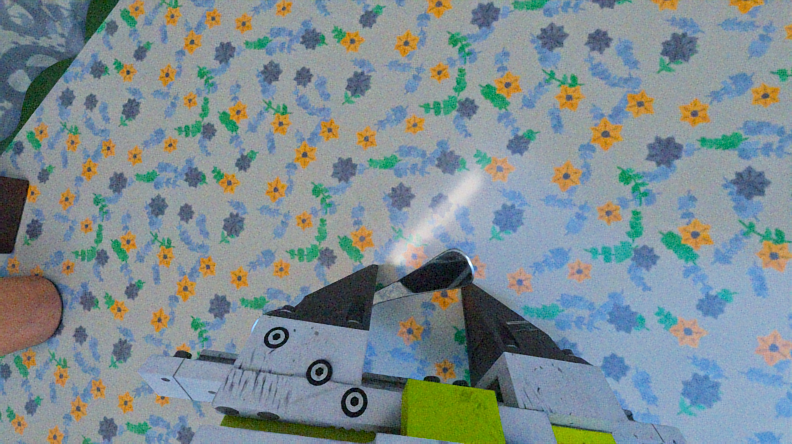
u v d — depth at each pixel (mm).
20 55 232
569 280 167
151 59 229
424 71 189
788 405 147
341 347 96
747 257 153
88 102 238
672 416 155
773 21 156
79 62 242
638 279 161
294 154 203
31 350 236
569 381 103
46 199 241
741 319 152
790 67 153
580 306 166
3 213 236
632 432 102
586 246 167
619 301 162
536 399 95
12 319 202
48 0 220
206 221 213
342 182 195
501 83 180
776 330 149
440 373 178
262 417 80
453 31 187
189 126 219
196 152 217
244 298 204
